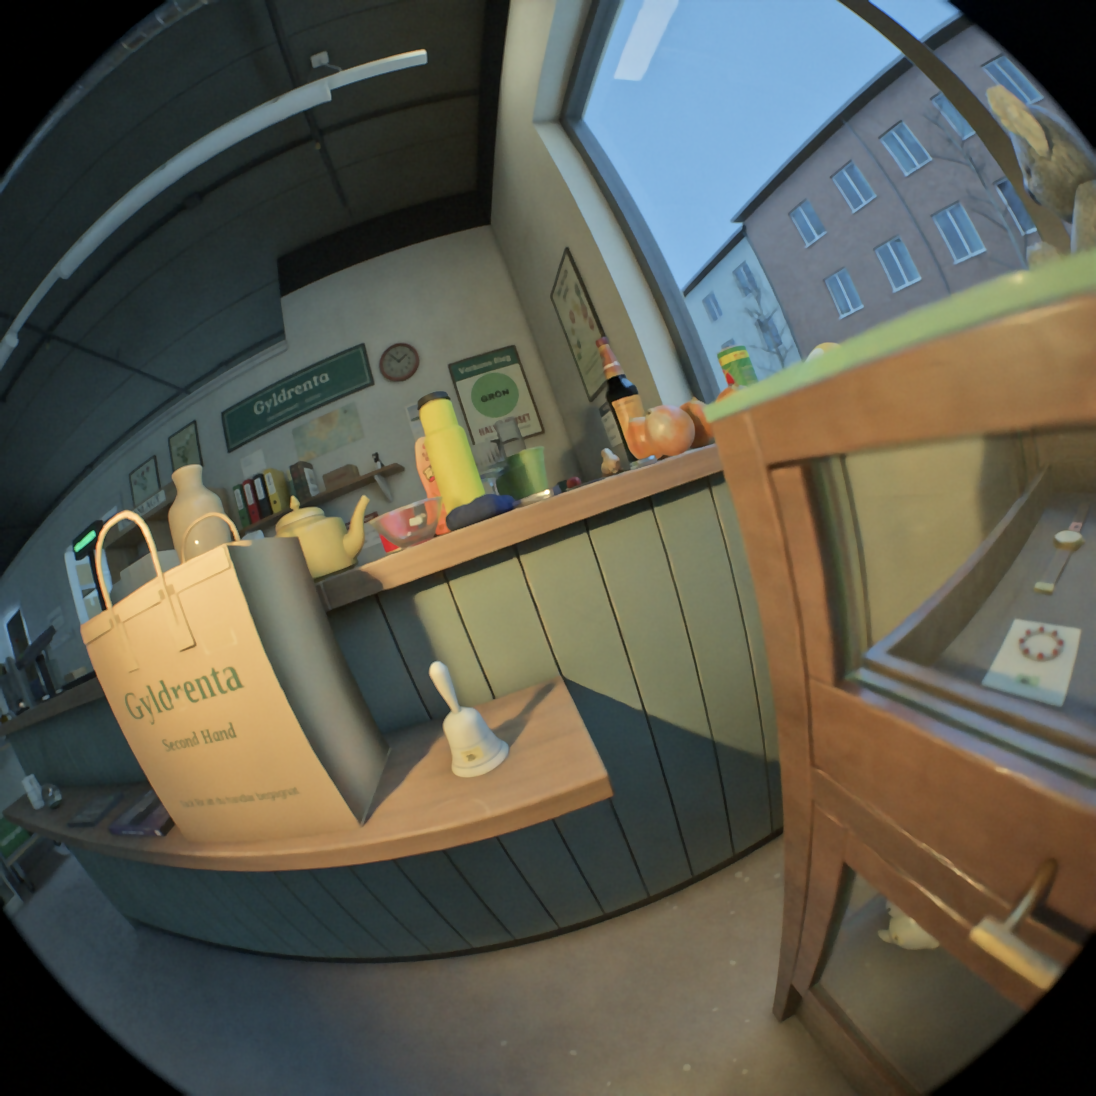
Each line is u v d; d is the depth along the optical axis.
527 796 0.315
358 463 2.440
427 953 0.552
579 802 0.313
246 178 1.283
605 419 1.854
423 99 1.325
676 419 0.588
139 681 0.260
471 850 0.552
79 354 1.405
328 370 2.349
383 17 0.606
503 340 2.542
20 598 1.663
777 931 0.472
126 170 0.547
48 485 2.218
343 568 0.637
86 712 0.400
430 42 0.896
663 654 0.581
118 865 0.390
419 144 1.724
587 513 0.504
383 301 2.383
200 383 3.111
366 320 2.374
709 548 0.583
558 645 0.554
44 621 1.805
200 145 0.584
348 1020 0.375
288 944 0.496
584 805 0.314
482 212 2.439
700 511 0.577
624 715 0.577
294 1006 0.372
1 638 1.485
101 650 0.246
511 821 0.305
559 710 0.456
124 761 0.423
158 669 0.265
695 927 0.568
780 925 0.483
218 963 0.425
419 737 0.482
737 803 0.632
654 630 0.576
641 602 0.570
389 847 0.288
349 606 0.505
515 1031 0.387
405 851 0.291
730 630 0.598
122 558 1.918
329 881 0.513
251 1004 0.322
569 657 0.558
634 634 0.571
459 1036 0.372
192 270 1.705
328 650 0.416
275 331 3.112
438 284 2.438
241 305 2.450
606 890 0.601
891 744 0.116
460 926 0.559
